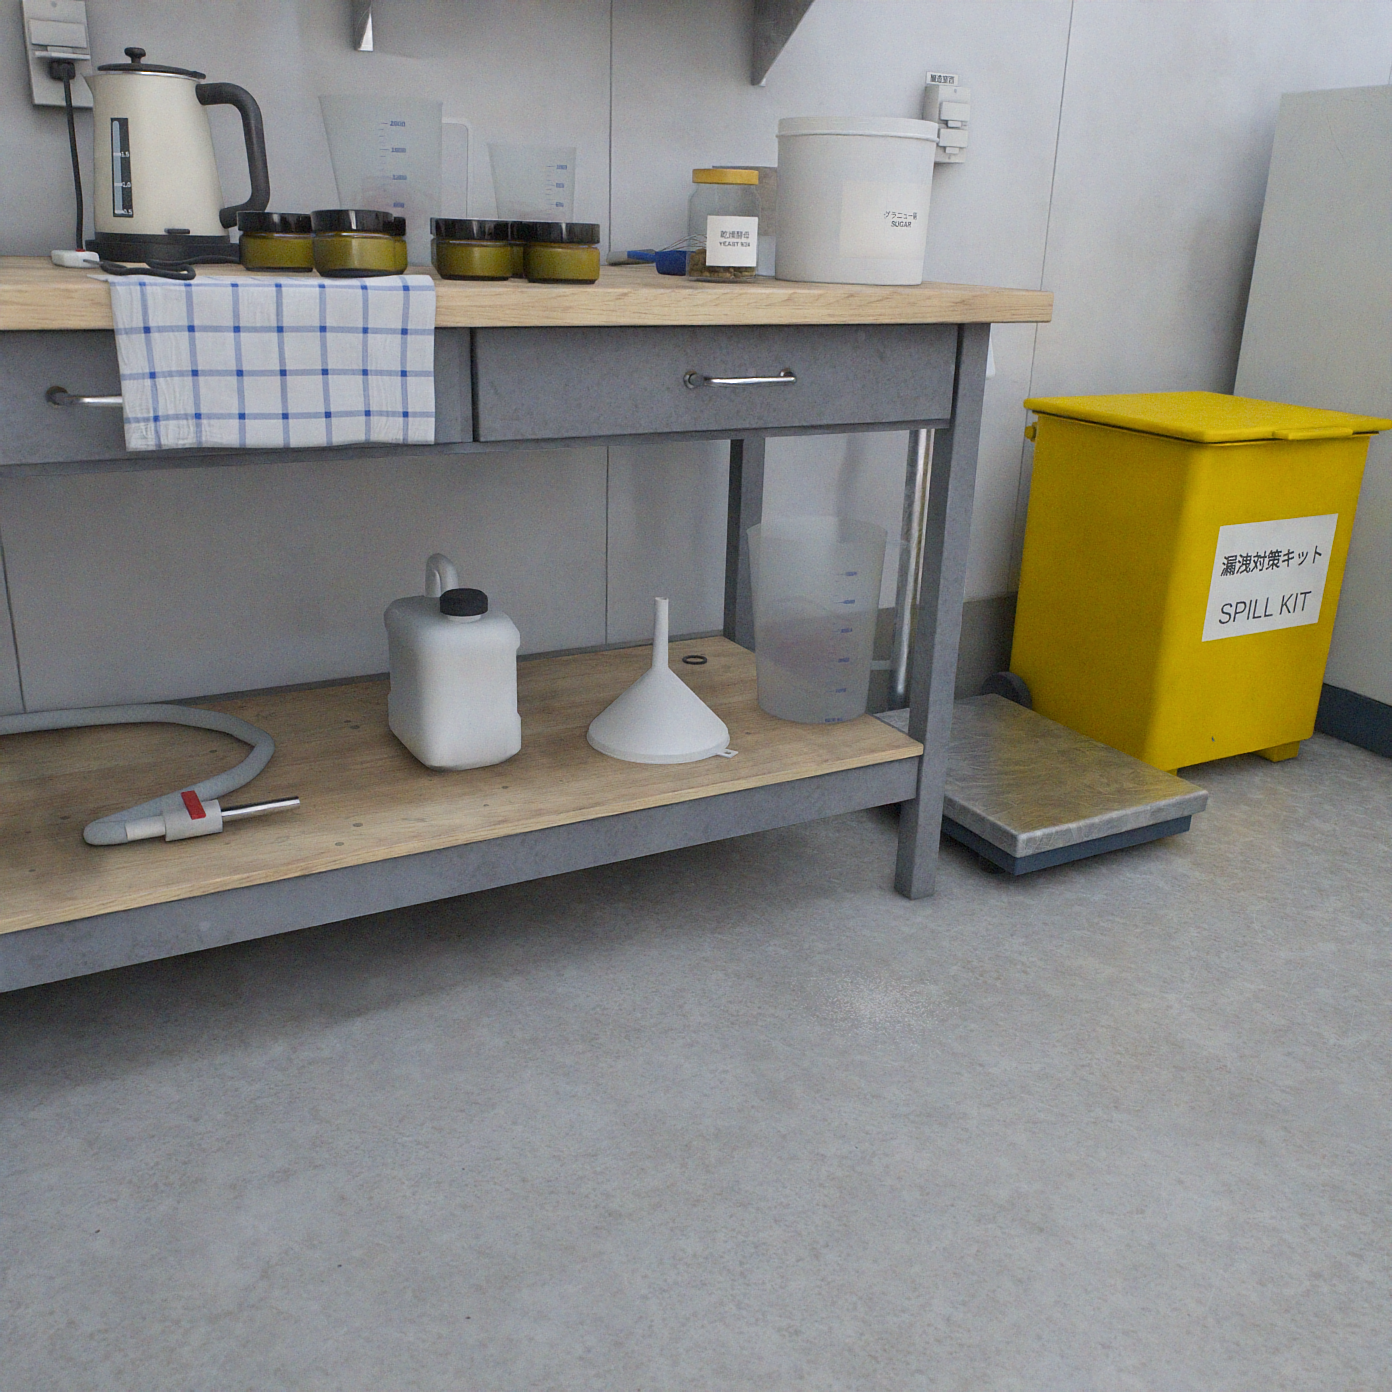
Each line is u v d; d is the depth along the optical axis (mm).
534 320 1400
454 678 1738
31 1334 1196
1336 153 2573
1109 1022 1727
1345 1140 1515
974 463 1823
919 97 2374
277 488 2041
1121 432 2358
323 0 1869
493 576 2258
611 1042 1650
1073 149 2572
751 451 2282
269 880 1513
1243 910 2028
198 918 1494
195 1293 1248
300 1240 1316
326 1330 1211
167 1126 1472
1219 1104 1570
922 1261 1316
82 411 1272
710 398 1594
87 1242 1304
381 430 1354
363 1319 1225
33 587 1918
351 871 1568
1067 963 1863
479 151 2034
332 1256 1297
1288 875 2145
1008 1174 1442
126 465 1318
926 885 2028
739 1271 1296
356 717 1969
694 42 2145
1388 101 2470
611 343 1511
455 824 1634
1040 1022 1722
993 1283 1291
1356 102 2524
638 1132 1488
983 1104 1556
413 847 1588
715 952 1861
